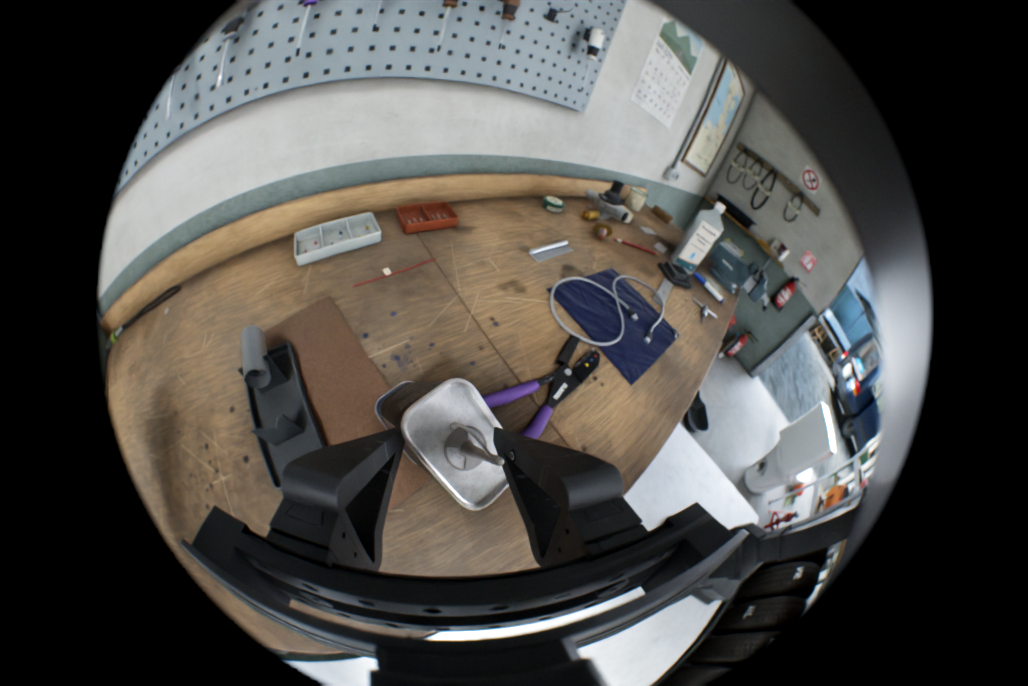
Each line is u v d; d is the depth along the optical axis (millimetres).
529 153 650
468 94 427
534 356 359
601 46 415
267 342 243
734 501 345
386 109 359
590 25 348
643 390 364
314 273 347
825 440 547
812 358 3152
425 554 163
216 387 171
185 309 193
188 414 120
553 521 80
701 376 420
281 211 342
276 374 204
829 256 984
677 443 440
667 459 411
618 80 561
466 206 605
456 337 347
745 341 1838
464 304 392
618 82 568
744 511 324
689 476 389
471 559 171
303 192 369
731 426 1442
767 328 1700
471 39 303
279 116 225
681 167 1230
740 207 1638
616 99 625
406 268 409
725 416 1498
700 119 940
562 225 664
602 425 310
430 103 401
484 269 457
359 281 364
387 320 333
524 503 88
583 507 60
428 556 163
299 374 233
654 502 345
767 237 1504
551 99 511
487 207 627
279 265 334
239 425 164
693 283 687
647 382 377
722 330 561
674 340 466
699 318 559
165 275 160
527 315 408
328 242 397
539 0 260
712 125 1036
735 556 158
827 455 492
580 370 345
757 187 1396
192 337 180
